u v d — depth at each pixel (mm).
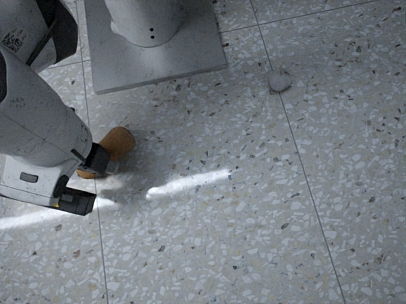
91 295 429
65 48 272
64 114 248
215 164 479
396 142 482
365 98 505
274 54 533
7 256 447
